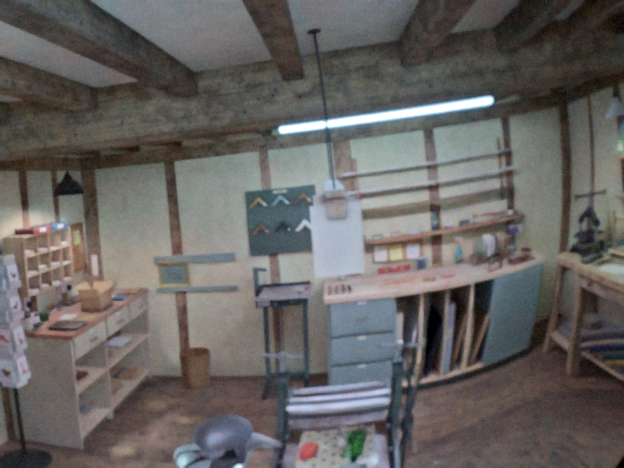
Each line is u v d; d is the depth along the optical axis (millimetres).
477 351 3320
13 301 3337
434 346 3340
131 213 5146
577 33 1302
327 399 1767
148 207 5085
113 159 5263
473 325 3458
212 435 1075
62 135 2238
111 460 3178
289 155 4613
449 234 3963
